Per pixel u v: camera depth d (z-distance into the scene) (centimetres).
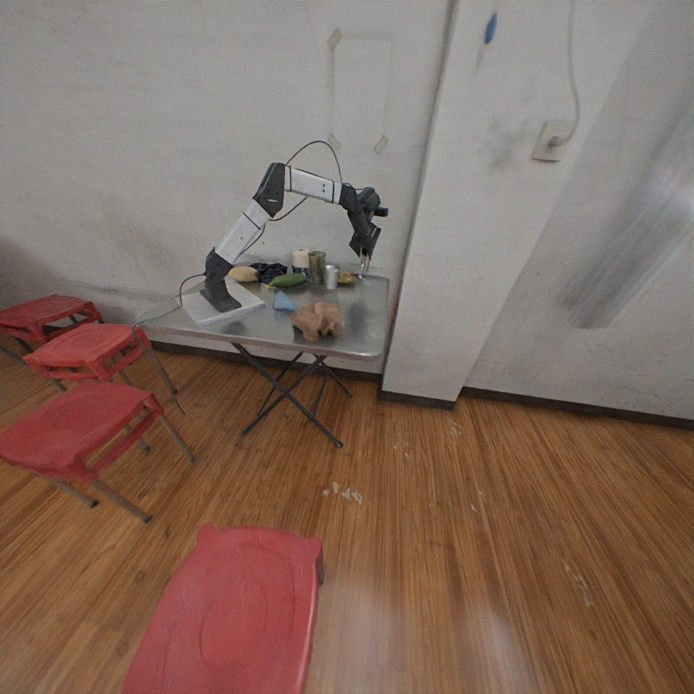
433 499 104.5
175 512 95.1
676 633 76.7
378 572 84.2
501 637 73.8
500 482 112.2
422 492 106.6
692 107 70.9
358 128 85.1
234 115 88.2
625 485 114.6
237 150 94.6
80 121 96.8
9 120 100.4
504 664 69.7
